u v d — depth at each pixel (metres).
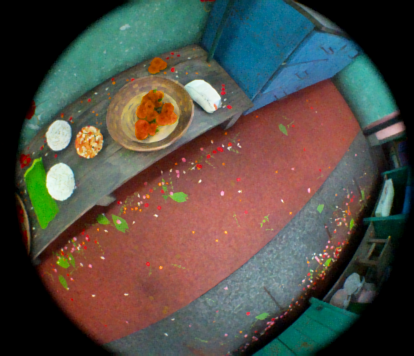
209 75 0.753
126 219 0.820
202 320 0.811
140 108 0.579
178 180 0.916
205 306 0.833
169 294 0.804
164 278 0.815
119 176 0.595
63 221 0.504
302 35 0.374
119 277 0.754
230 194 0.970
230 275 0.897
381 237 1.076
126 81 0.652
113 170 0.592
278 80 0.672
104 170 0.582
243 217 0.968
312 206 1.097
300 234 1.041
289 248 1.007
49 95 0.420
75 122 0.569
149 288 0.785
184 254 0.863
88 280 0.696
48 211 0.470
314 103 1.291
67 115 0.561
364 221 1.233
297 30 0.372
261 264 0.948
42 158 0.503
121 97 0.605
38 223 0.459
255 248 0.957
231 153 1.009
